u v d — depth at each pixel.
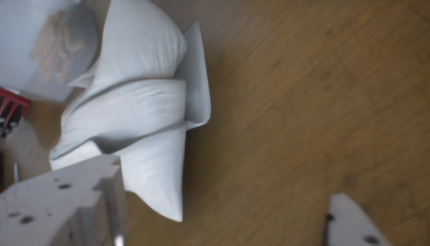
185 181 0.246
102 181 0.070
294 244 0.179
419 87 0.158
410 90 0.160
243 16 0.250
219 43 0.260
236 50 0.245
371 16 0.183
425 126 0.153
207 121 0.247
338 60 0.189
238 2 0.257
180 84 0.226
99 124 0.234
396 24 0.173
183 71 0.280
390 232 0.151
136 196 0.281
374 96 0.171
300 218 0.180
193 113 0.257
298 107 0.198
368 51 0.179
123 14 0.236
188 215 0.235
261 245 0.191
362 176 0.165
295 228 0.180
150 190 0.214
